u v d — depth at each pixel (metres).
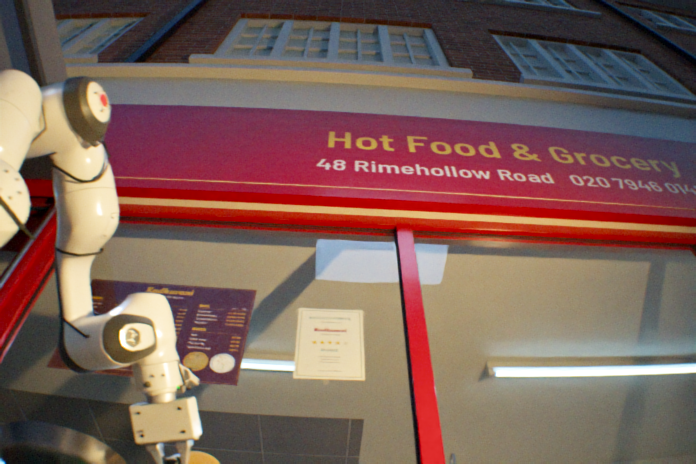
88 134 0.831
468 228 2.217
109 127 2.577
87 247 0.909
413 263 2.004
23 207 0.565
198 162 2.337
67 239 0.883
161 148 2.424
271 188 2.208
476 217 2.257
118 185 2.153
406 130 2.739
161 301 0.978
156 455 0.946
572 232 2.247
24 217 0.572
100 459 0.978
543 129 2.908
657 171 2.609
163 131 2.567
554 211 2.244
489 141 2.710
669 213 2.283
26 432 0.946
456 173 2.410
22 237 2.286
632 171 2.580
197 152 2.411
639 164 2.654
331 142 2.571
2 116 0.658
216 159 2.368
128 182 2.177
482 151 2.611
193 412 0.957
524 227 2.252
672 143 2.942
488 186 2.337
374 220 2.216
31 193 2.155
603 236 2.248
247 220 2.179
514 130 2.850
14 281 1.722
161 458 0.948
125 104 2.824
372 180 2.306
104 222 0.896
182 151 2.411
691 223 2.289
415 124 2.808
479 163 2.505
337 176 2.314
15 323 1.621
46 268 1.834
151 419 0.946
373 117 2.852
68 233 0.877
